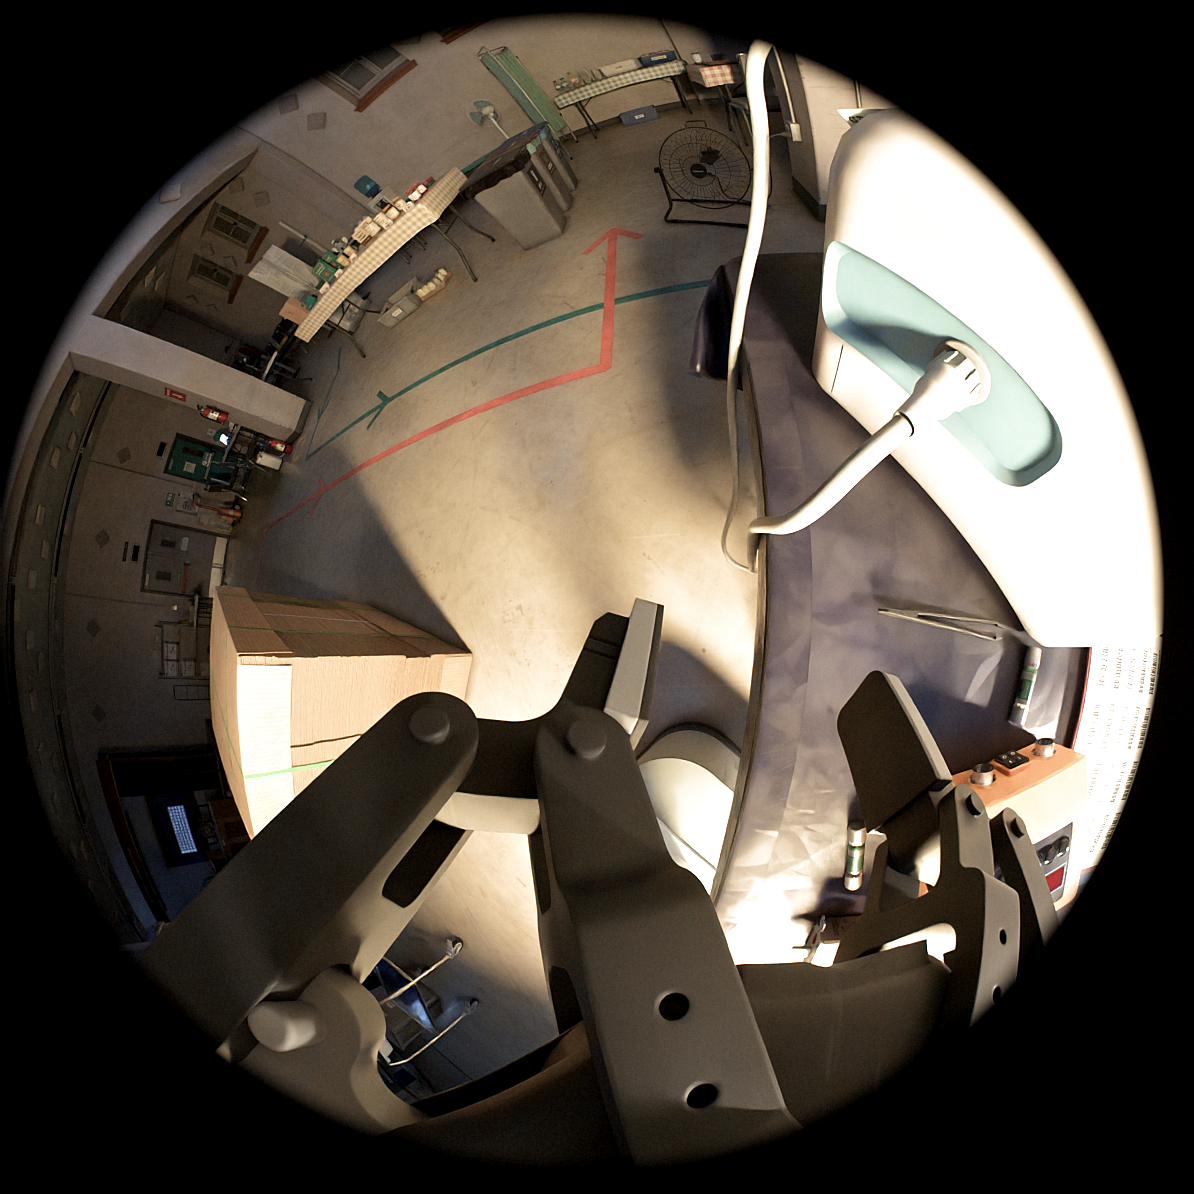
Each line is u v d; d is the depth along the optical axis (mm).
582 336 1223
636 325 1110
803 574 192
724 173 696
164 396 1520
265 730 595
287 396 2728
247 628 689
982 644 124
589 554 1093
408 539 1549
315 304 1637
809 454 194
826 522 187
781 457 204
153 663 3652
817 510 127
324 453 2398
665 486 1002
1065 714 70
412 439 1670
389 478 1725
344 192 2076
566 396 1215
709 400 958
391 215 1114
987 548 112
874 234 55
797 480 198
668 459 1005
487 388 1438
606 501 1087
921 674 147
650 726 943
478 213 2150
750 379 224
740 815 193
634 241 1173
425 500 1524
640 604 73
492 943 1099
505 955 1060
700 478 954
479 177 934
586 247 1312
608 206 1304
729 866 186
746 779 198
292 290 2009
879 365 116
